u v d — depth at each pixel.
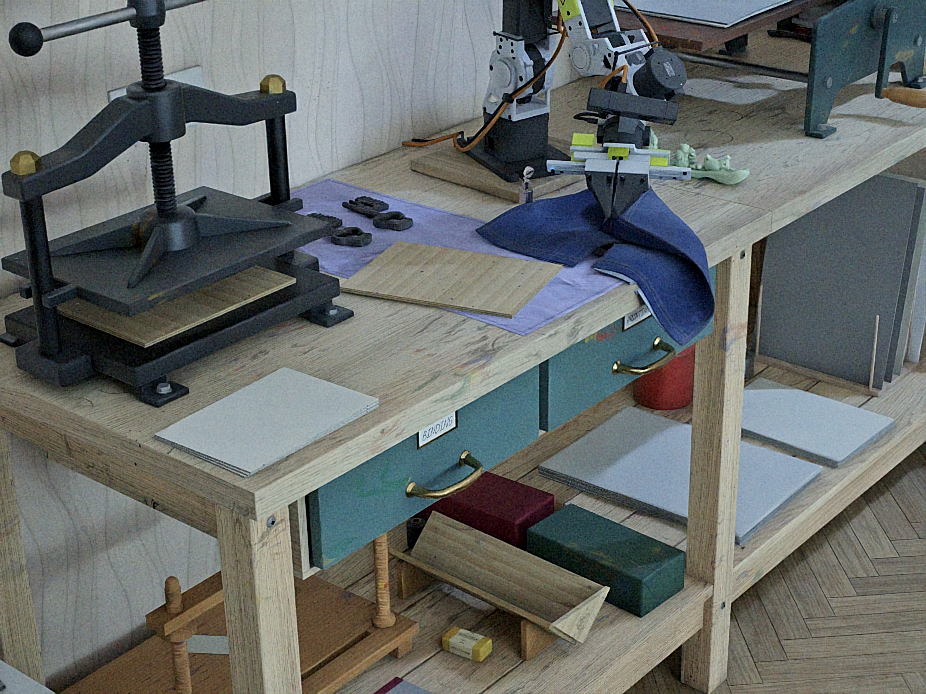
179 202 2.176
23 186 1.838
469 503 2.819
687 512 2.878
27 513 2.346
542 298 2.168
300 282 2.119
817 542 3.233
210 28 2.374
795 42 3.313
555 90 3.040
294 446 1.801
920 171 3.467
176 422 1.857
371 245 2.351
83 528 2.436
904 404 3.275
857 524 3.290
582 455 3.071
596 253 2.291
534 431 2.161
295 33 2.507
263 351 2.039
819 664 2.874
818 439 3.119
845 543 3.227
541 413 2.185
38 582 2.396
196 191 2.214
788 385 3.361
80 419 1.894
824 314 3.356
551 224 2.407
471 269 2.245
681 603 2.661
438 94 2.805
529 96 2.581
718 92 3.008
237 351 2.040
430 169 2.614
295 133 2.563
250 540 1.795
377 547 2.484
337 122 2.630
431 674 2.502
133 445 1.841
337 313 2.114
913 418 3.221
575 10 2.382
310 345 2.052
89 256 2.008
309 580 2.659
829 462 3.057
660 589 2.640
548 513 2.838
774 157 2.671
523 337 2.061
